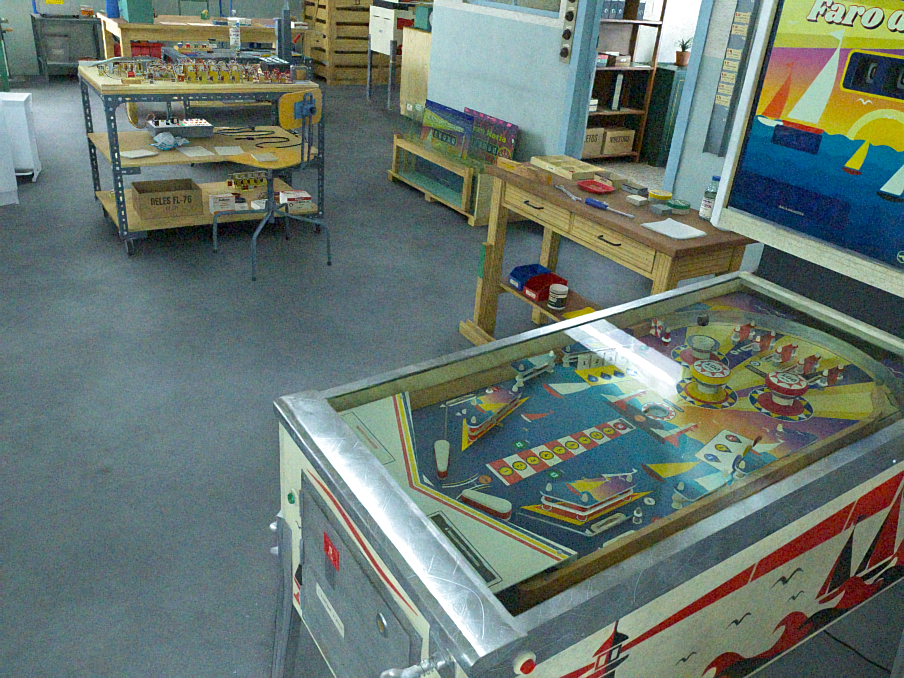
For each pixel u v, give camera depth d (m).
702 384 1.377
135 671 1.828
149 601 2.021
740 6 3.637
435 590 0.876
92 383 2.955
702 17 3.847
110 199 4.486
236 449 2.651
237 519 2.334
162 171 5.620
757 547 1.083
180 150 4.257
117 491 2.403
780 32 1.537
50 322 3.373
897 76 1.397
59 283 3.743
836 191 1.498
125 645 1.892
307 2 9.906
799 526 1.134
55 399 2.836
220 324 3.491
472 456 1.218
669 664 1.090
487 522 1.025
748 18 3.602
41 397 2.840
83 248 4.169
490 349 1.393
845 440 1.264
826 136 1.495
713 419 1.332
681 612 1.037
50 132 6.376
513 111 5.274
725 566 1.051
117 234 4.400
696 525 0.996
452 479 1.166
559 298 3.265
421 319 3.715
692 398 1.390
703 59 3.900
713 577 1.045
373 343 3.448
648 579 0.941
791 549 1.155
